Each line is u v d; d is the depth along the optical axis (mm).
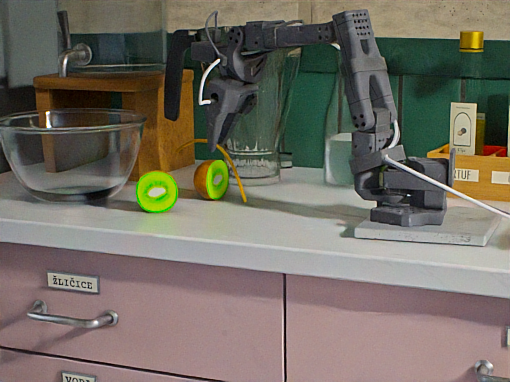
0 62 1847
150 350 1487
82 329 1524
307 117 1839
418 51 1727
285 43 1437
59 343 1546
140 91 1715
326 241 1371
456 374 1320
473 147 1606
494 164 1575
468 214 1442
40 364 1570
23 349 1576
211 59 1548
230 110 1519
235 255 1374
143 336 1486
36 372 1577
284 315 1396
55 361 1558
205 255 1391
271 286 1388
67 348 1543
